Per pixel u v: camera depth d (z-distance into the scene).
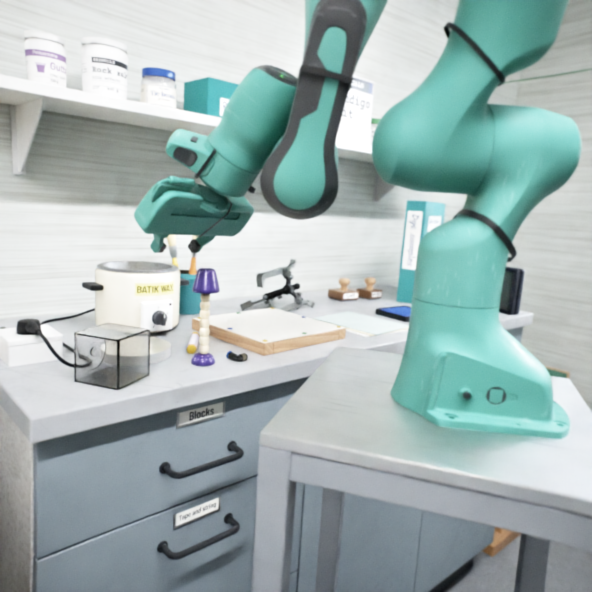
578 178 2.225
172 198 0.720
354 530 1.198
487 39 0.561
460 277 0.636
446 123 0.594
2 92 0.933
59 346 0.879
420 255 0.675
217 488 0.903
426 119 0.599
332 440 0.574
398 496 0.548
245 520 0.961
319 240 1.718
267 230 1.565
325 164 0.637
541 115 0.622
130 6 1.192
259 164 0.742
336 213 1.749
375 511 1.242
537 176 0.620
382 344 1.116
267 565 0.606
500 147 0.608
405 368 0.697
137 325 1.036
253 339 0.995
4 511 0.830
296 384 0.988
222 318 1.147
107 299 1.033
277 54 1.480
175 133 0.745
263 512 0.597
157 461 0.812
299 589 1.101
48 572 0.727
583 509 0.494
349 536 1.189
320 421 0.621
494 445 0.589
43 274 1.166
